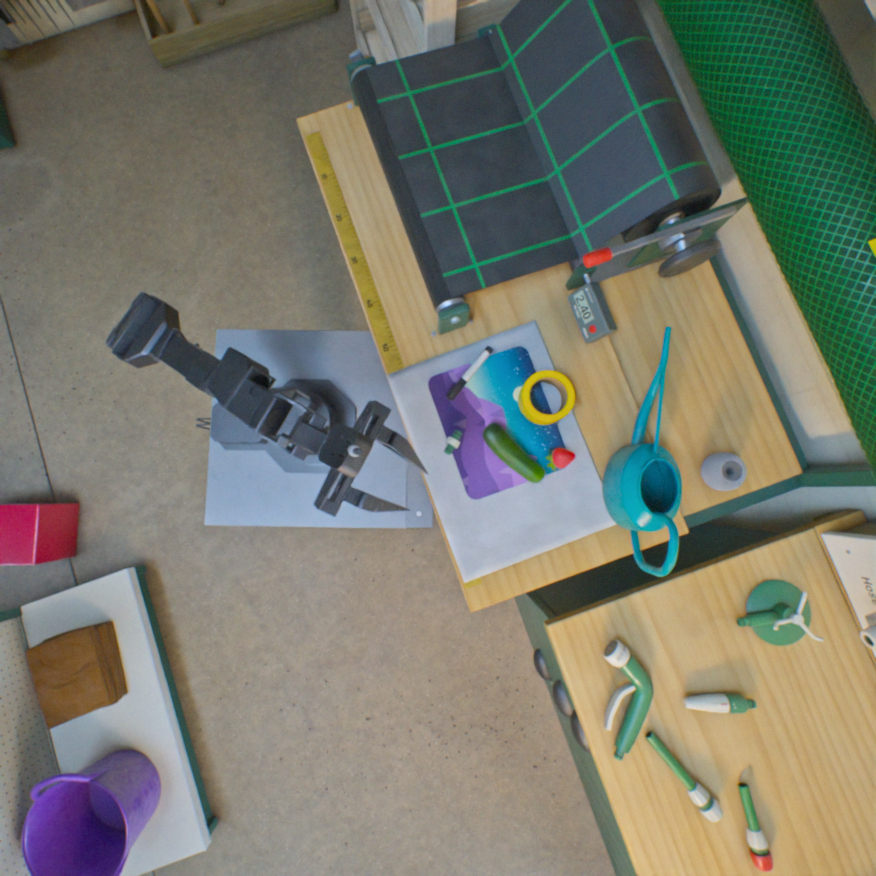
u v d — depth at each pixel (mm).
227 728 1763
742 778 912
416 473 1846
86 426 1891
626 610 947
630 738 894
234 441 1033
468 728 1755
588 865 1701
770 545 959
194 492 1859
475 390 1013
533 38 955
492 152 977
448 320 955
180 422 1889
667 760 899
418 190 956
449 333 1033
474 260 943
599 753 919
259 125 2025
